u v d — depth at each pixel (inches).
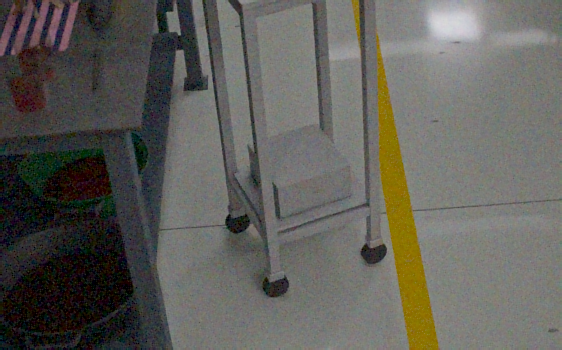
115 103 79.51
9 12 92.01
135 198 82.80
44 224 105.68
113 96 80.29
